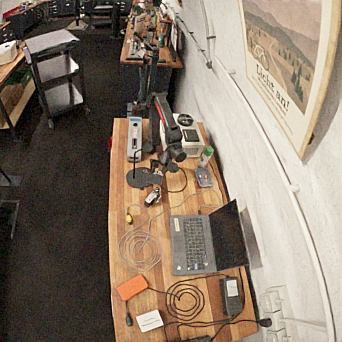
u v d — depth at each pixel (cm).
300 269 59.3
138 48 206.8
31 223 157.7
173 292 83.9
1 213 139.8
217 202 116.4
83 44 378.2
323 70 25.3
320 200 45.1
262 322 64.9
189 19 154.2
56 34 171.4
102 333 123.6
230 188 127.0
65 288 136.4
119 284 80.9
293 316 60.6
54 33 173.2
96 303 136.6
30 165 189.5
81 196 185.7
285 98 44.7
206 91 158.8
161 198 110.2
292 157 56.4
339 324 33.7
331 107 33.1
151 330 72.1
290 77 37.8
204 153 117.5
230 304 80.4
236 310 79.0
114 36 416.9
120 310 74.4
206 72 148.6
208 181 123.2
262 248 91.1
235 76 93.5
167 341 66.1
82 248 159.1
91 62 331.5
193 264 91.7
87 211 179.0
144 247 93.2
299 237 59.7
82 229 168.4
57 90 238.9
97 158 214.2
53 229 161.1
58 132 222.6
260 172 86.1
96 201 186.7
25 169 185.4
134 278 82.3
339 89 28.3
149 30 173.1
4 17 306.5
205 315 80.1
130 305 76.7
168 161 96.8
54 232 159.9
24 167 186.3
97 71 315.1
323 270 44.2
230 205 94.5
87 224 172.2
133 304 77.2
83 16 528.0
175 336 72.3
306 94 34.1
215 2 75.8
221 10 74.4
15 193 168.1
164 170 105.5
